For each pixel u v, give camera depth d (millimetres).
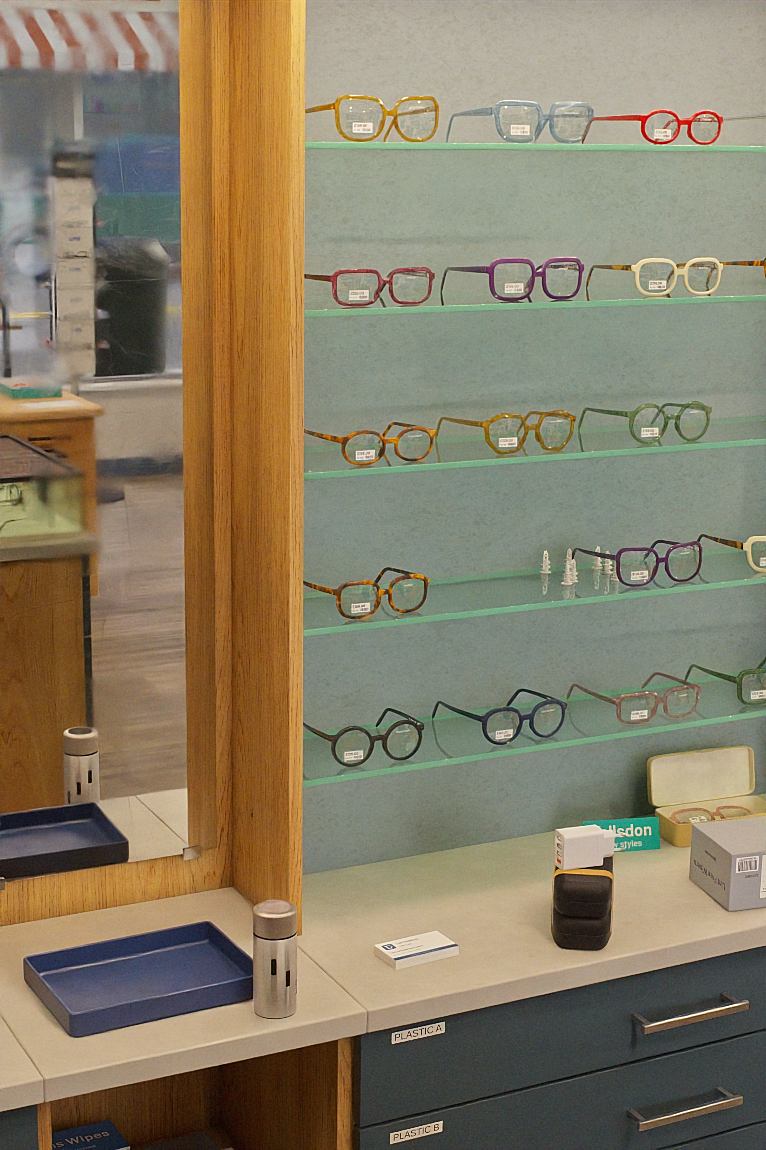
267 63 2200
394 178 2426
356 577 2524
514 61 2467
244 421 2359
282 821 2370
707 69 2600
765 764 2909
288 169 2175
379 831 2624
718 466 2750
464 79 2440
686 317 2671
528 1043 2338
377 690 2575
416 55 2403
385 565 2539
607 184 2568
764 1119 2546
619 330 2626
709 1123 2502
